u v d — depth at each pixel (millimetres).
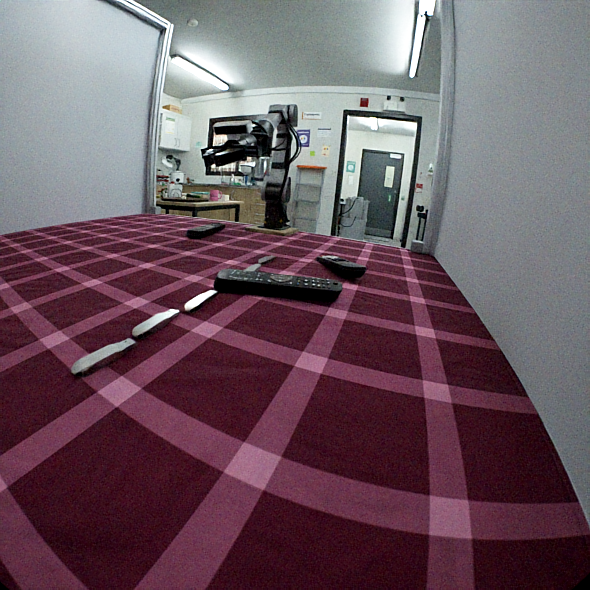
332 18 1765
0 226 585
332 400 191
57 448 106
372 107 3319
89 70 724
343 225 4878
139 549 71
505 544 70
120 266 436
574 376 129
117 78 854
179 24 1860
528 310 222
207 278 425
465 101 535
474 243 438
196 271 453
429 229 801
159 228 835
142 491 101
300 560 80
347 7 1575
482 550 71
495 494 101
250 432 155
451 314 365
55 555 52
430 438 152
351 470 131
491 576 57
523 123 252
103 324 250
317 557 81
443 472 124
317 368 230
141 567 64
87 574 51
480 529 83
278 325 301
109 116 889
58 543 58
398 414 177
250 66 2918
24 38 441
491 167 374
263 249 660
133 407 157
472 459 130
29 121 587
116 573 57
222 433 151
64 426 123
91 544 65
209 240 709
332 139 3632
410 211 3506
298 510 106
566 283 164
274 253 630
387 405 187
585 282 138
